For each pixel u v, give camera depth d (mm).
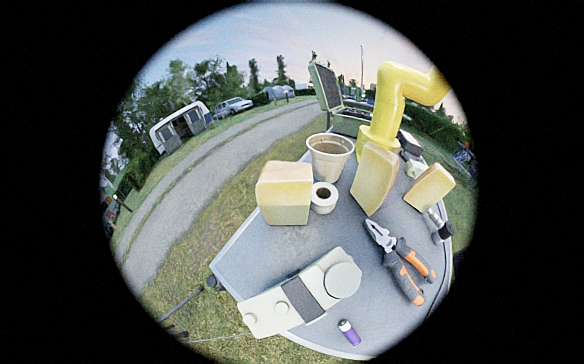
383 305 61
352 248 137
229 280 120
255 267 136
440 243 69
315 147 227
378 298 72
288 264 137
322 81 295
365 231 149
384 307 58
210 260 621
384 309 55
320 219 179
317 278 65
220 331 227
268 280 122
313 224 175
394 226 138
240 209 937
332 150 232
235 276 126
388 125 167
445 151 1214
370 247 130
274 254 149
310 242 156
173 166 2316
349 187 215
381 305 62
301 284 62
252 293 108
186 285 433
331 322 67
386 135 186
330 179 216
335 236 155
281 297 57
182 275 487
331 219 176
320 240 155
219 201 1028
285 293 58
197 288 441
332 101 388
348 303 82
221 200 1041
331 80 357
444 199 515
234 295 103
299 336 58
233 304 405
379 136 202
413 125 2037
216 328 237
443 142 1266
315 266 72
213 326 243
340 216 177
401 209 155
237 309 382
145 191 1821
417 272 68
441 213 102
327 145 230
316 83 287
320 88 295
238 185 1149
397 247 101
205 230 809
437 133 1353
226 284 115
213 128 4734
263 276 127
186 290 401
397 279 73
